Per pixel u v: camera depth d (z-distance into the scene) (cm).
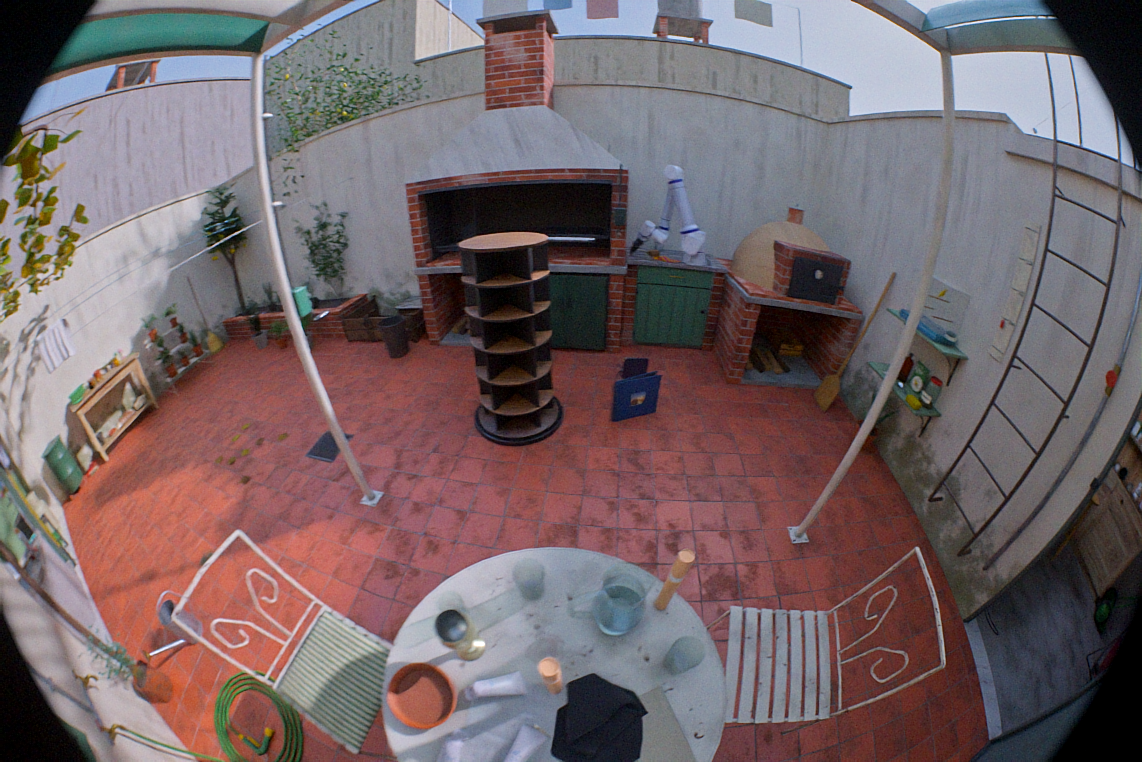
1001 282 82.2
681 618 67.6
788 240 229.9
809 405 252.3
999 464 84.5
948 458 126.9
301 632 105.7
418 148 294.6
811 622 81.1
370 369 304.2
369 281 387.7
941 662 29.0
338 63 539.7
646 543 161.2
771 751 68.5
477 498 185.4
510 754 39.7
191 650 70.7
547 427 229.3
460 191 309.0
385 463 204.5
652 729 46.1
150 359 244.9
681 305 305.2
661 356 318.8
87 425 121.8
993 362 94.1
